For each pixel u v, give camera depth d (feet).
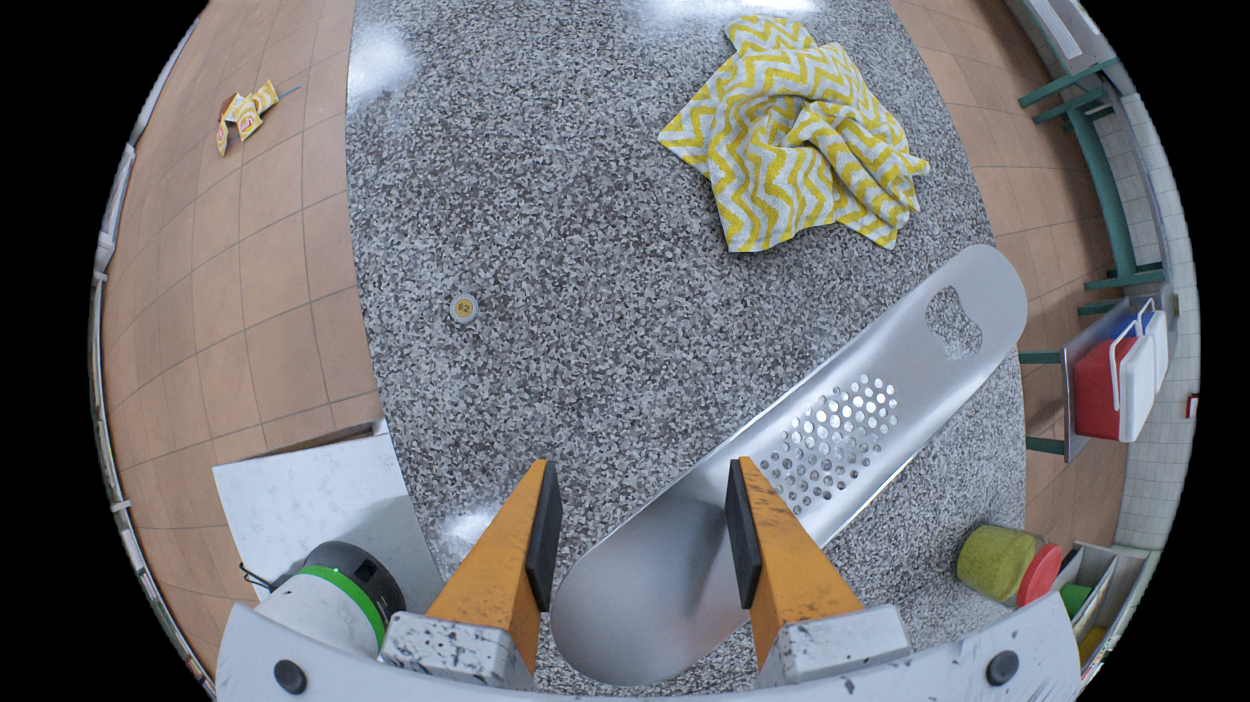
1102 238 5.847
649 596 0.324
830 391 0.456
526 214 1.229
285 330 3.784
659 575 0.336
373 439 1.621
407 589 1.614
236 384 3.650
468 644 0.204
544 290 1.232
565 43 1.256
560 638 0.297
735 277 1.310
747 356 1.309
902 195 1.297
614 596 0.316
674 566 0.345
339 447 1.595
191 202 3.494
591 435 1.240
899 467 0.418
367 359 3.932
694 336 1.288
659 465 1.264
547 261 1.235
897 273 1.398
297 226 3.819
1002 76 5.433
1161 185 3.170
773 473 1.313
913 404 0.445
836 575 0.254
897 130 1.327
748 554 0.290
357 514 1.596
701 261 1.297
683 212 1.293
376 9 1.154
